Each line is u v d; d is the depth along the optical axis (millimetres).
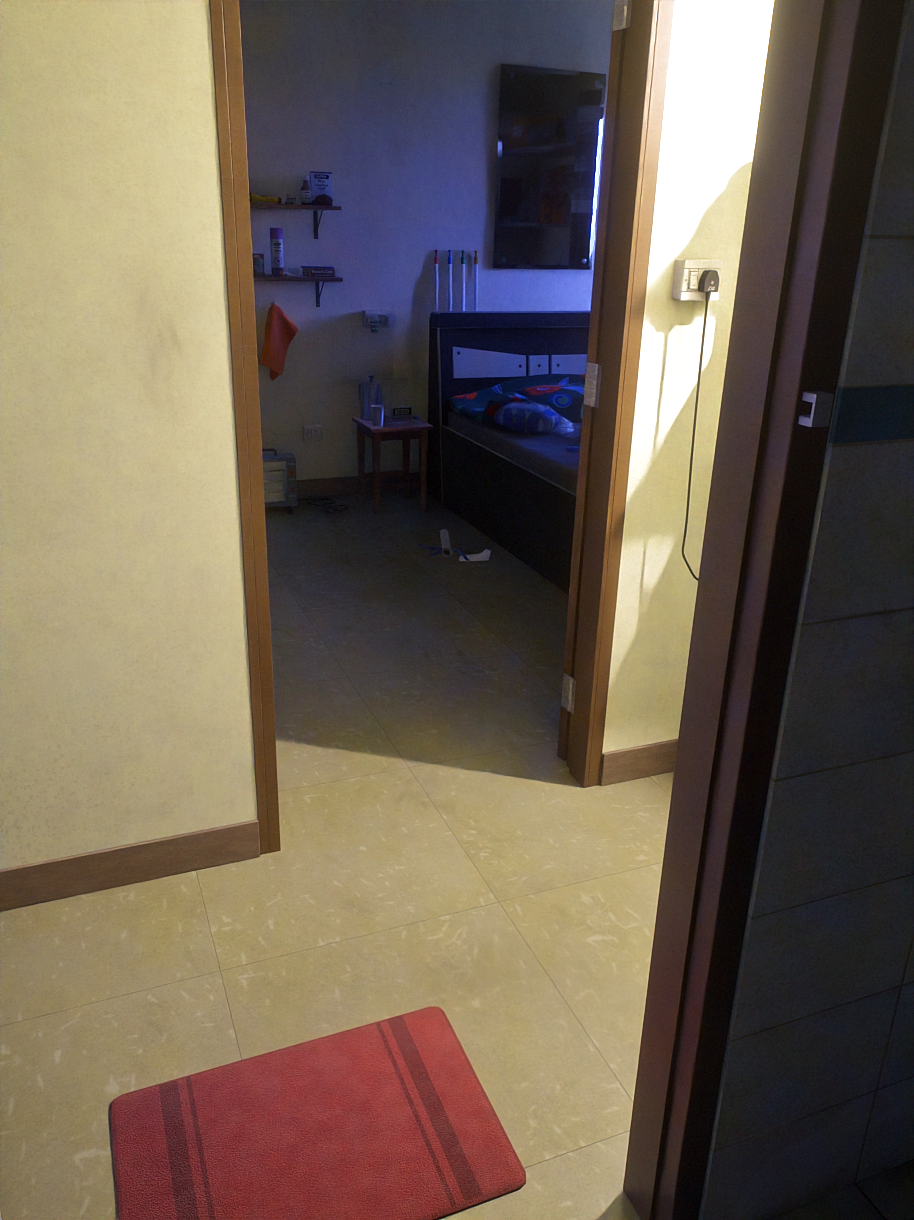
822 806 1201
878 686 1162
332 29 4529
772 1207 1485
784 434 991
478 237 5130
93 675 1997
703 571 1145
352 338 5065
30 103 1618
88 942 2012
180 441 1898
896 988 1405
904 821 1274
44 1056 1741
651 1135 1424
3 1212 1473
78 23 1605
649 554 2428
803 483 1011
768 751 1134
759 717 1109
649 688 2584
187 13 1657
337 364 5083
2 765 1992
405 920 2101
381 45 4631
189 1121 1615
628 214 2109
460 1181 1529
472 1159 1565
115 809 2121
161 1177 1522
